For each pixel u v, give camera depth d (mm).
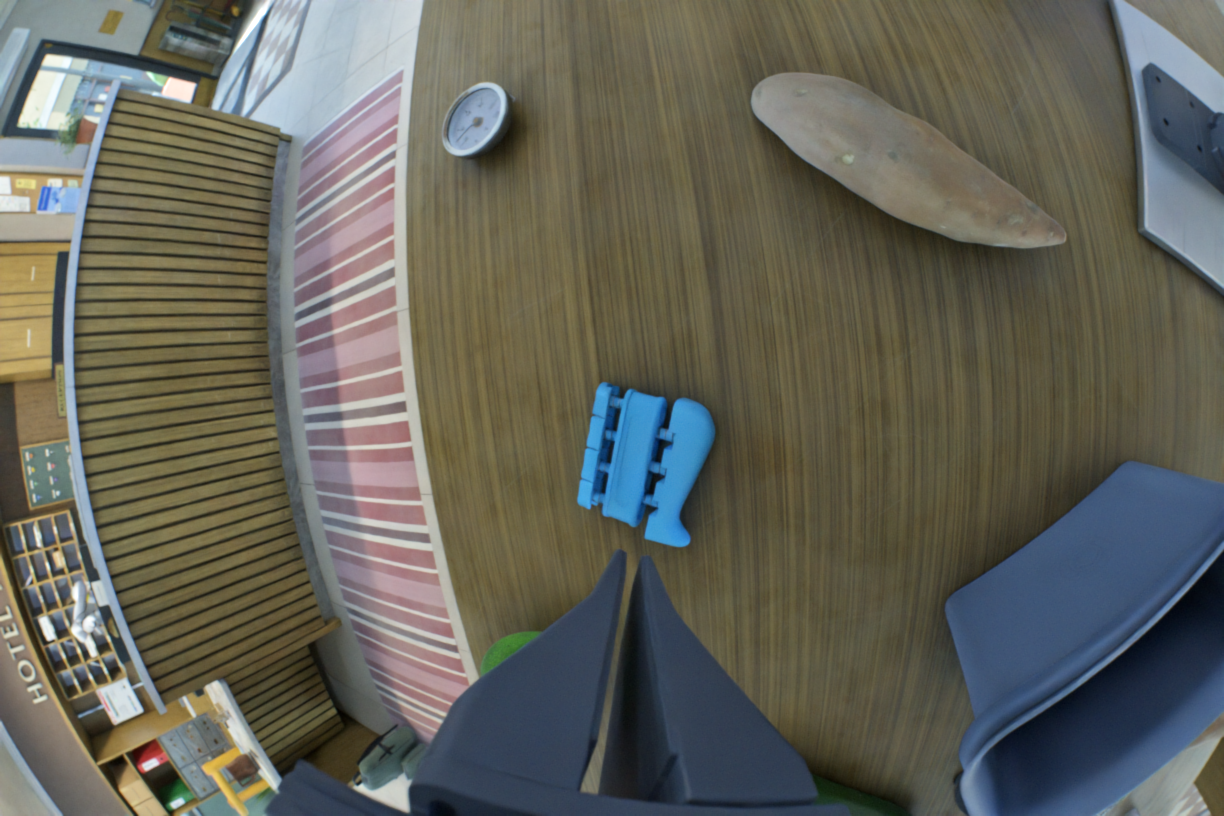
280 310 1676
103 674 1177
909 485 225
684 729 56
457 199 313
